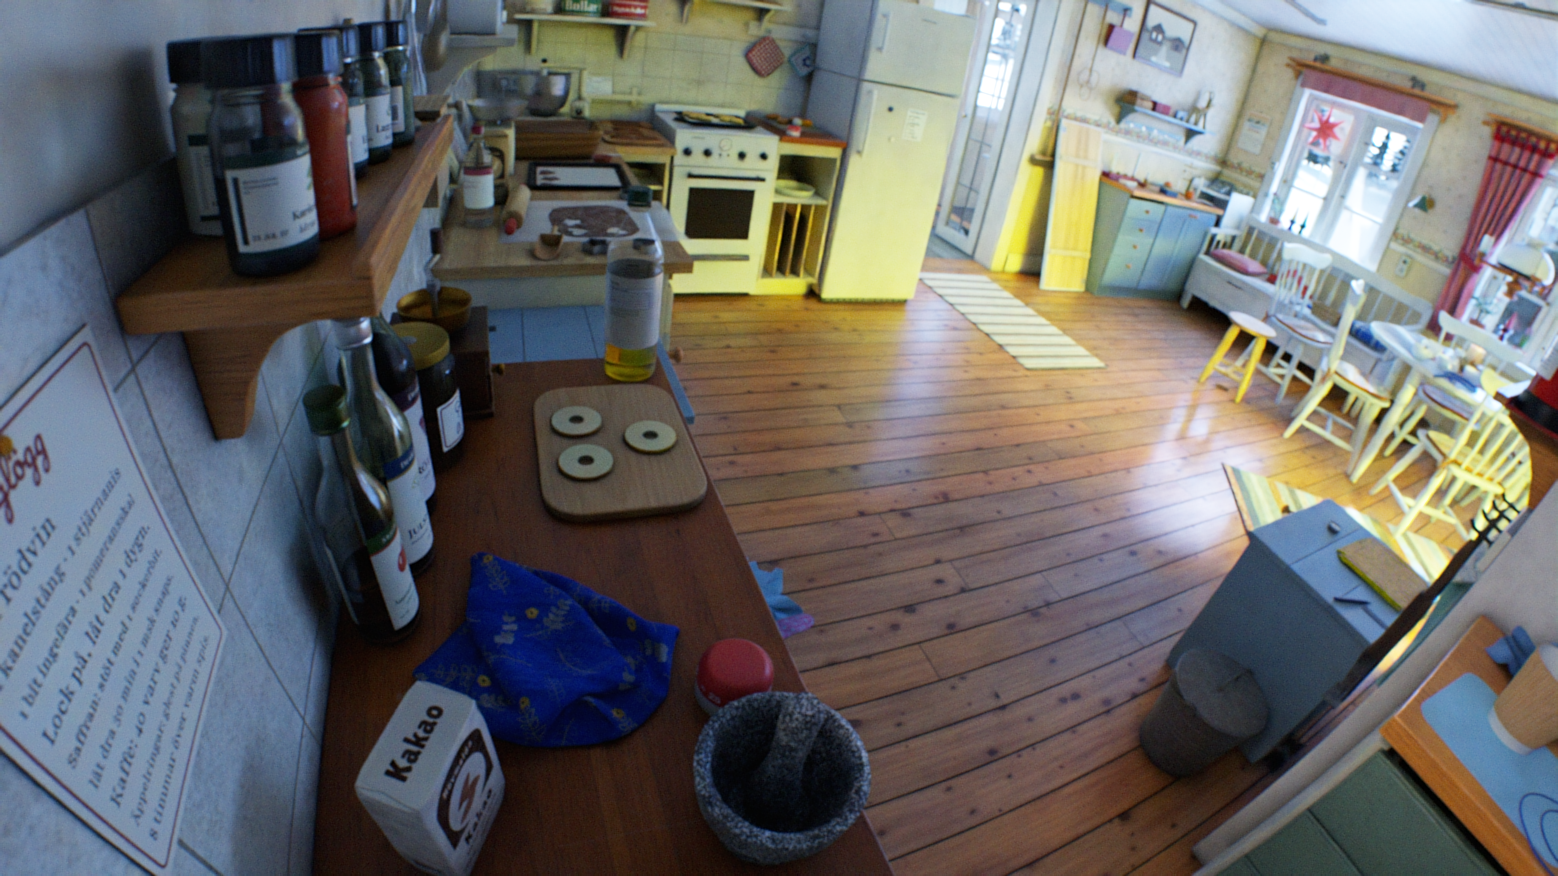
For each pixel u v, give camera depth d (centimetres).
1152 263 454.3
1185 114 428.4
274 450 42.0
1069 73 383.1
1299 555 133.7
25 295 16.1
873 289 358.5
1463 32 214.2
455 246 147.8
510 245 152.0
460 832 34.6
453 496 68.8
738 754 44.9
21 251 15.8
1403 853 49.5
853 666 158.3
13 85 14.9
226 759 27.3
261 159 22.3
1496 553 66.4
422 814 29.7
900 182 326.6
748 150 297.7
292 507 44.7
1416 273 339.3
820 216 339.1
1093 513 225.8
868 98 295.3
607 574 63.3
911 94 300.6
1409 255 341.9
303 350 49.9
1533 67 204.4
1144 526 222.5
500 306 146.8
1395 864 50.1
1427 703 53.2
